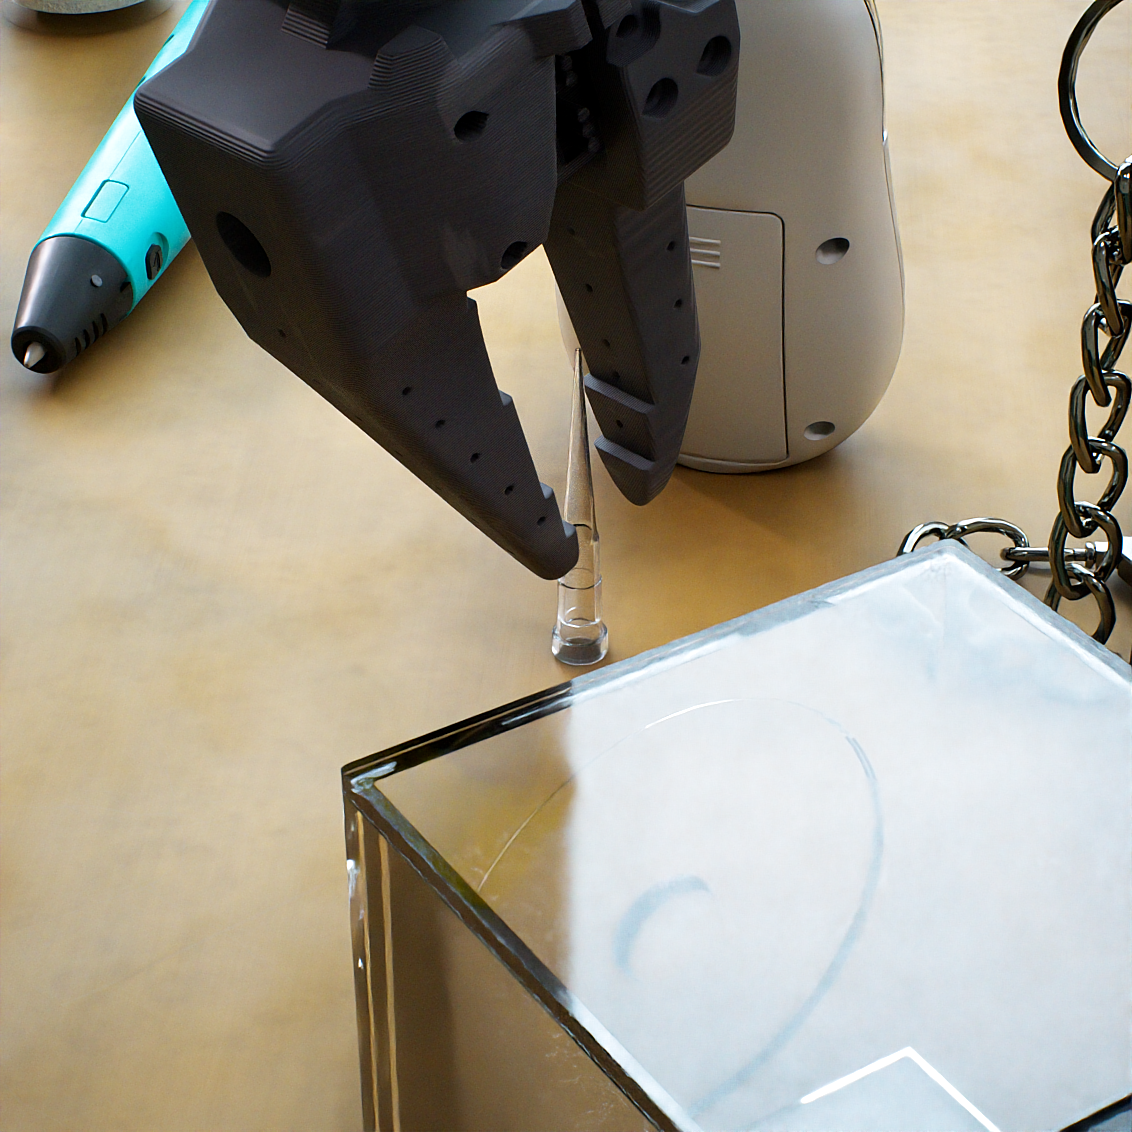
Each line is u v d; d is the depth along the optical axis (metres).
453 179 0.341
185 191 0.353
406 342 0.357
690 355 0.405
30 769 0.402
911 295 0.521
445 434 0.375
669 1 0.356
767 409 0.453
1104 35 0.624
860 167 0.426
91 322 0.494
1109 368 0.383
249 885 0.380
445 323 0.362
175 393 0.492
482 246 0.348
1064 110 0.367
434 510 0.459
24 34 0.628
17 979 0.364
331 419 0.484
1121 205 0.361
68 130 0.585
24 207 0.555
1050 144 0.576
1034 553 0.436
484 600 0.437
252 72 0.343
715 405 0.455
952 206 0.552
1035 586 0.439
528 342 0.506
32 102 0.597
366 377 0.355
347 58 0.340
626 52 0.353
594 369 0.411
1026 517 0.456
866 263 0.438
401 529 0.454
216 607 0.436
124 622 0.433
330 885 0.380
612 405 0.409
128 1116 0.343
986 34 0.624
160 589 0.440
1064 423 0.481
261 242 0.346
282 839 0.388
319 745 0.406
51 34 0.628
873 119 0.424
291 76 0.340
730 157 0.424
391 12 0.343
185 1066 0.351
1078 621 0.431
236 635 0.430
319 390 0.375
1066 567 0.399
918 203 0.553
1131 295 0.520
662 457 0.412
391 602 0.437
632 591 0.439
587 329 0.405
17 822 0.392
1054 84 0.601
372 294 0.347
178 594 0.439
